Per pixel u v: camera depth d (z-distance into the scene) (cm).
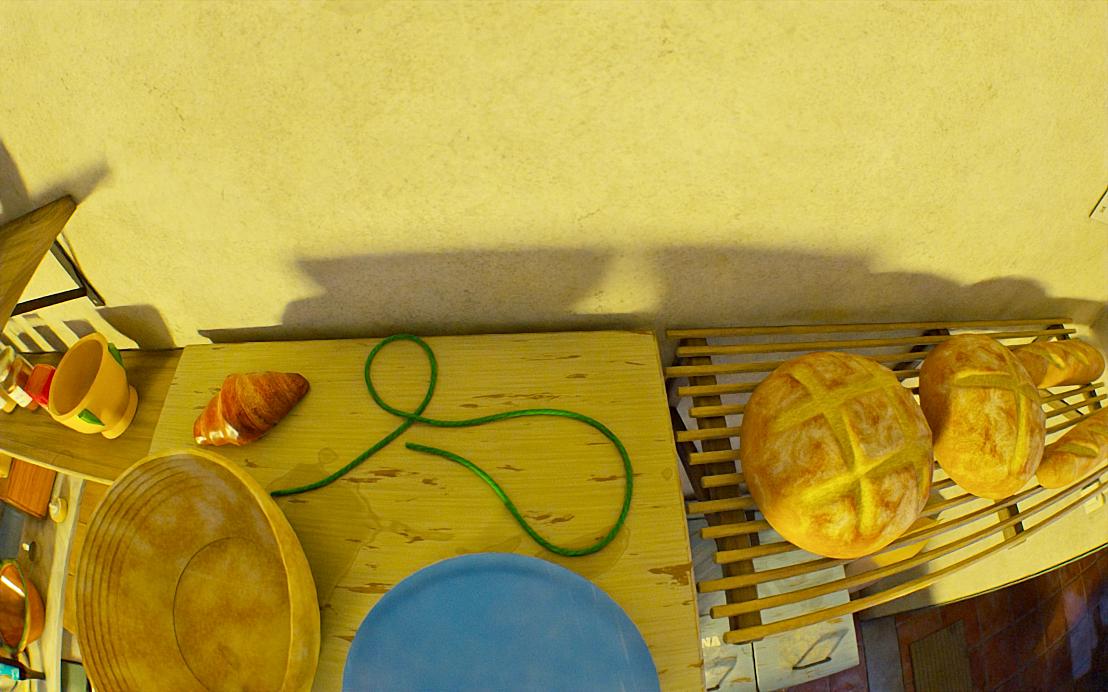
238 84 27.2
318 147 33.3
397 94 30.7
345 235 41.5
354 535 38.1
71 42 18.4
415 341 50.8
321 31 25.5
